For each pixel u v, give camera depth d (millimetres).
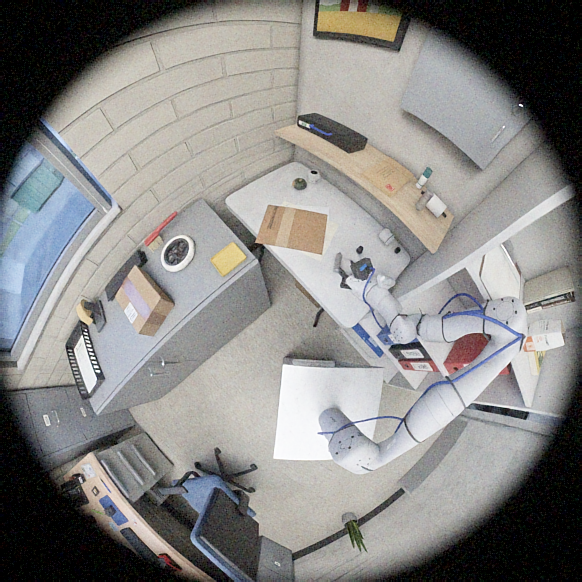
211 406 1236
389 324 511
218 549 206
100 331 593
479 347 405
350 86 368
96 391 501
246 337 1400
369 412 586
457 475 537
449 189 422
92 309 538
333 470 1076
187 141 488
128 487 436
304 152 878
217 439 1150
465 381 210
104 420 752
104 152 262
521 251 255
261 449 1144
